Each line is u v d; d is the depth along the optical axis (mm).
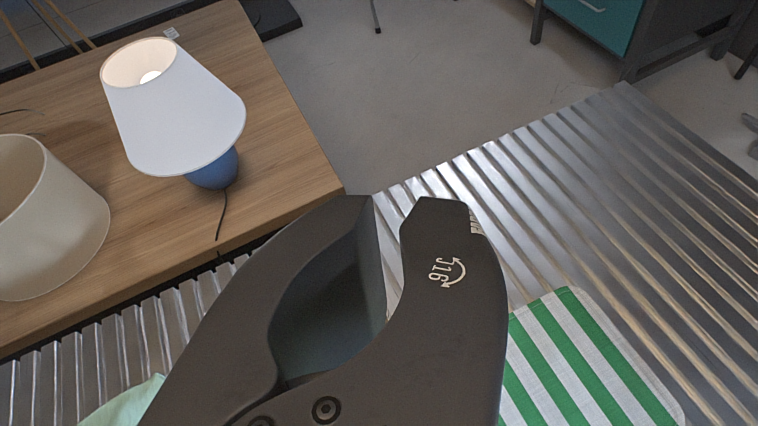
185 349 96
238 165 1048
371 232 155
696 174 685
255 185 1042
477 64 2265
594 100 789
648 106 763
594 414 512
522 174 721
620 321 569
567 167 723
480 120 2043
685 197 656
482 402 80
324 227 132
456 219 132
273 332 101
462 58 2308
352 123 2152
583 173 705
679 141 713
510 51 2285
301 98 2311
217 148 871
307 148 1087
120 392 611
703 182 665
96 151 1192
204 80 845
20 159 1020
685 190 662
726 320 552
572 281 609
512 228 667
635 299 583
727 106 1885
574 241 641
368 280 153
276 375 89
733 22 1897
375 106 2197
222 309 104
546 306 590
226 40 1406
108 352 647
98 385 621
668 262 604
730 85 1948
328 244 123
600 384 528
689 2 1695
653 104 764
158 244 984
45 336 931
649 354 543
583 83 2082
